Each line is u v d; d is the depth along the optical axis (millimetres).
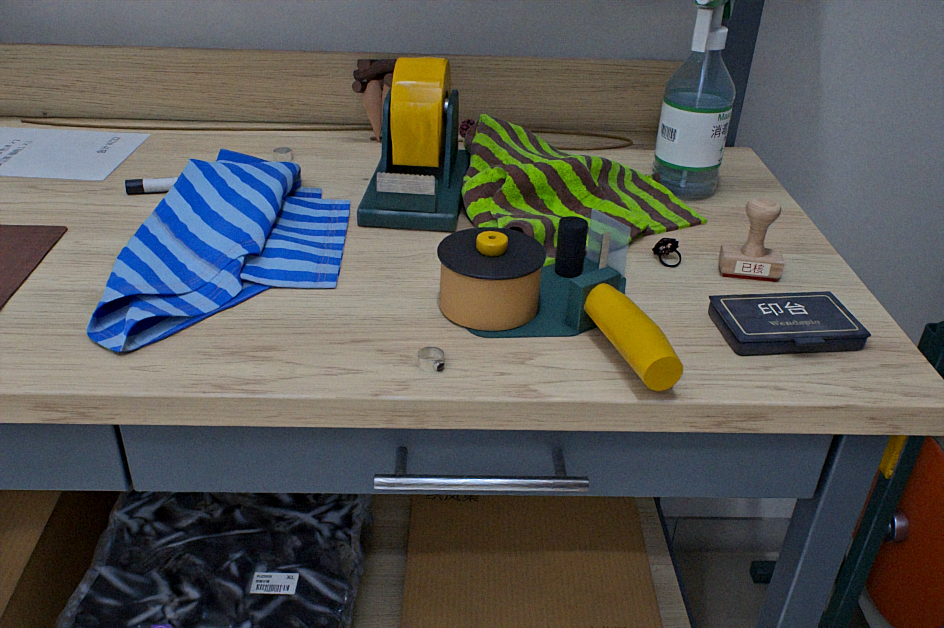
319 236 834
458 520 1227
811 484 734
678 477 728
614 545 1196
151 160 991
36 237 815
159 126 1086
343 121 1110
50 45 1055
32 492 1064
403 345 683
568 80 1086
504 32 1088
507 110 1106
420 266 795
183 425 689
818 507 749
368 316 718
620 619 1090
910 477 1211
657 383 617
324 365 656
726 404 634
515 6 1071
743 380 657
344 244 827
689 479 729
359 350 675
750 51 1027
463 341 690
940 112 1153
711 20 864
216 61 1067
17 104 1092
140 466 712
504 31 1088
